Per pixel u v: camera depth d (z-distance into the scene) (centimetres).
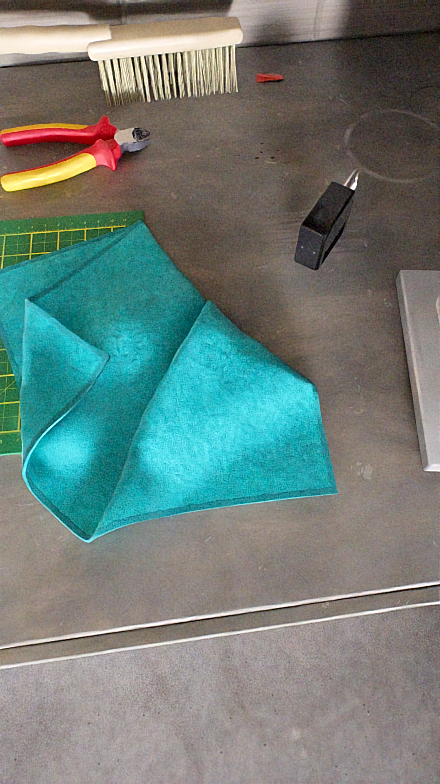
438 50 62.5
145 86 59.7
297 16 60.7
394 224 50.9
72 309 45.8
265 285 47.8
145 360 42.0
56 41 52.6
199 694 112.1
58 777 105.8
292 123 57.1
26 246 49.3
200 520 38.6
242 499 39.1
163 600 36.3
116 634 35.6
